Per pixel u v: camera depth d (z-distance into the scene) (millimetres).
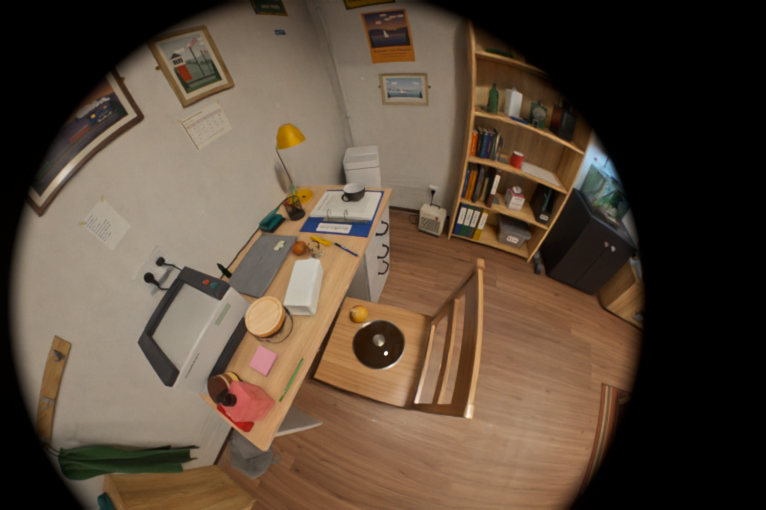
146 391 611
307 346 588
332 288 668
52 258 225
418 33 421
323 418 1121
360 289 1102
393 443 951
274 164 913
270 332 543
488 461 720
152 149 402
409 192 1622
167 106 355
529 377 858
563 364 780
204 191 653
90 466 255
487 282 1254
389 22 408
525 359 920
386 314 882
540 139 583
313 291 604
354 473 912
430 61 579
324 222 850
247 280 767
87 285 357
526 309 1061
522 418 761
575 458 417
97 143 225
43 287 209
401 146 1268
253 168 814
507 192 996
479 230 1288
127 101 224
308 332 610
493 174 902
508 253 1308
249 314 586
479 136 759
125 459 441
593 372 618
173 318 566
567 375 732
